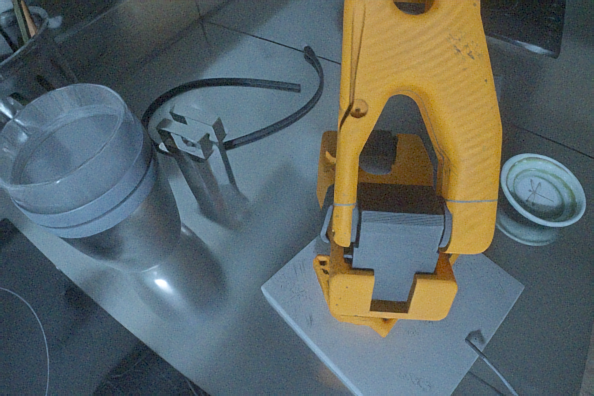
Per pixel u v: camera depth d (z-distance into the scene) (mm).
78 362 279
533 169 383
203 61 536
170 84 505
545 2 639
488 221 120
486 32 574
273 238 353
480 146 118
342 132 123
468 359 267
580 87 488
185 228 362
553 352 279
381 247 126
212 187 387
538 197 364
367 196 129
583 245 337
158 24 537
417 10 611
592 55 540
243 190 389
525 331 291
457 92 118
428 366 266
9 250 343
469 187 120
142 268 309
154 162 258
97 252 258
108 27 464
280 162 412
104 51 475
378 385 259
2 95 266
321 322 289
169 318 307
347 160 122
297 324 288
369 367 267
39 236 359
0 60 324
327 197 178
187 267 336
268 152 422
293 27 588
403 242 124
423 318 139
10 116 282
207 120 330
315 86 493
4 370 270
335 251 142
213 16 620
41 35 276
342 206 124
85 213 215
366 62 119
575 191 356
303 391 271
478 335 278
